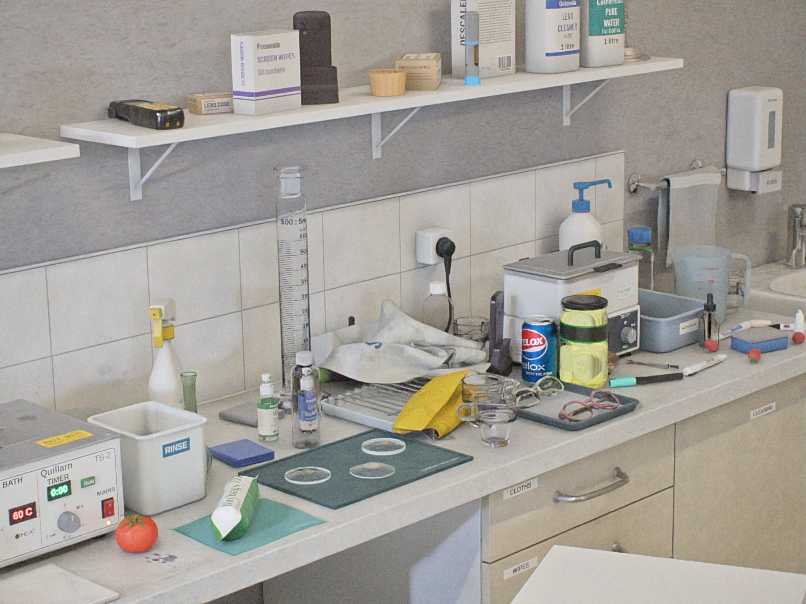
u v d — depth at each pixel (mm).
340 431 2868
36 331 2762
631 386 3091
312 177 3151
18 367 2748
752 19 4074
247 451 2734
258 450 2737
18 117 2690
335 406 2931
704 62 3964
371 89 3050
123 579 2274
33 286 2744
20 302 2732
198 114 2831
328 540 2438
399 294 3346
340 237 3209
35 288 2748
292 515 2491
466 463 2700
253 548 2370
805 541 3473
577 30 3358
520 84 3217
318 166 3158
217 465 2712
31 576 2269
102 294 2843
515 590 2825
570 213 3682
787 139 4262
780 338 3302
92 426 2428
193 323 2990
